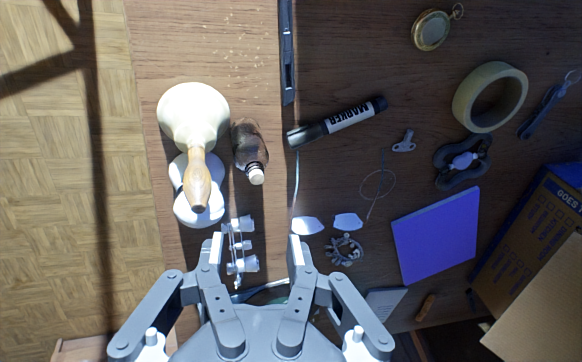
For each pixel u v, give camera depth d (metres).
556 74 0.511
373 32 0.401
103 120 1.144
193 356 0.154
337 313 0.212
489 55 0.461
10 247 1.365
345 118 0.445
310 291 0.192
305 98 0.433
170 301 0.185
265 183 0.502
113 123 1.159
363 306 0.193
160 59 0.362
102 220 1.393
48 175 1.216
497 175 0.626
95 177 1.266
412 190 0.593
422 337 1.036
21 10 0.913
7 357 1.779
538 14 0.441
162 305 0.176
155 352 0.160
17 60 0.980
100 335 1.859
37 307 1.609
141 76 0.368
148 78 0.371
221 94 0.402
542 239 0.646
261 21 0.363
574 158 0.652
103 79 1.066
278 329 0.162
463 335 1.044
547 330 0.599
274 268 0.632
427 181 0.588
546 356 0.619
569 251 0.528
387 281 0.763
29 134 1.113
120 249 1.513
